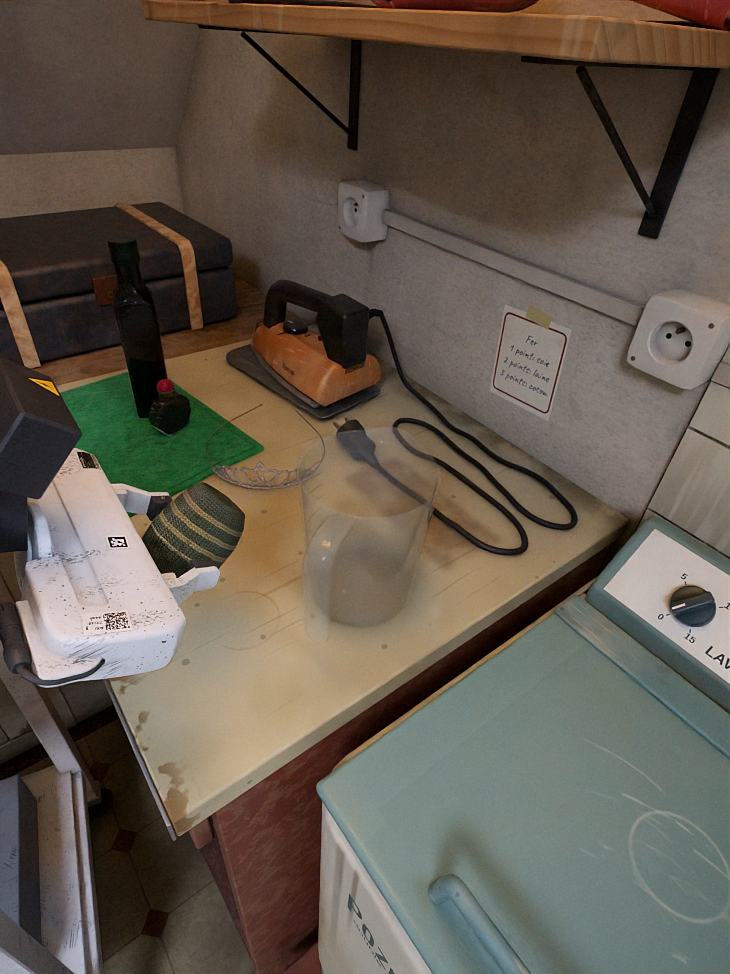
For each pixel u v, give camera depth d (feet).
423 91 2.265
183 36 3.445
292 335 2.682
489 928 0.983
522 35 1.009
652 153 1.676
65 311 2.882
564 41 0.955
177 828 1.289
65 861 2.966
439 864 1.173
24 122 3.543
